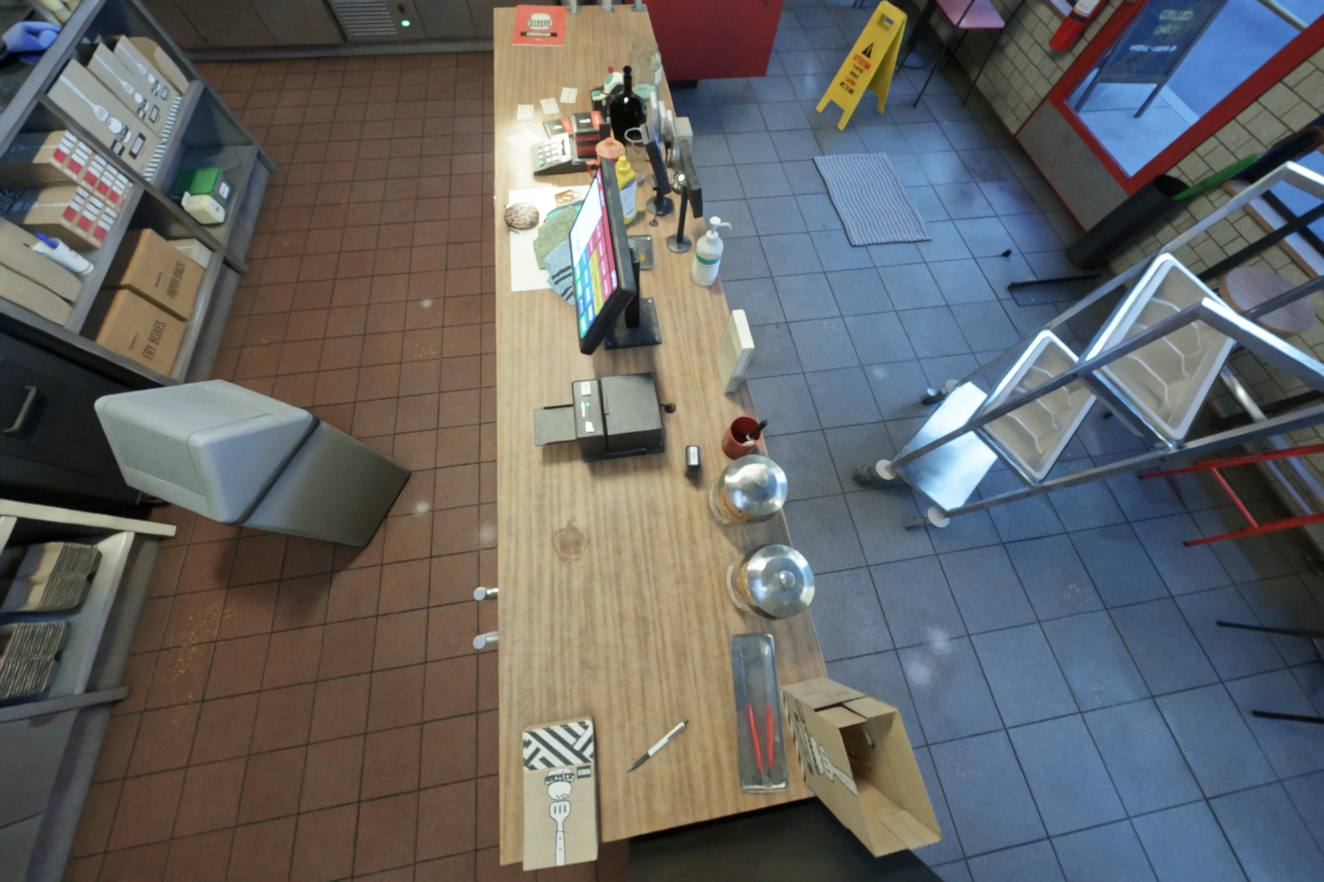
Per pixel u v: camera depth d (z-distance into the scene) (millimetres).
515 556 896
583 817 698
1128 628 1746
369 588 1686
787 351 2218
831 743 615
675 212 1320
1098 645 1715
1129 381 1088
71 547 1453
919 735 1567
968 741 1567
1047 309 2407
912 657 1669
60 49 1550
